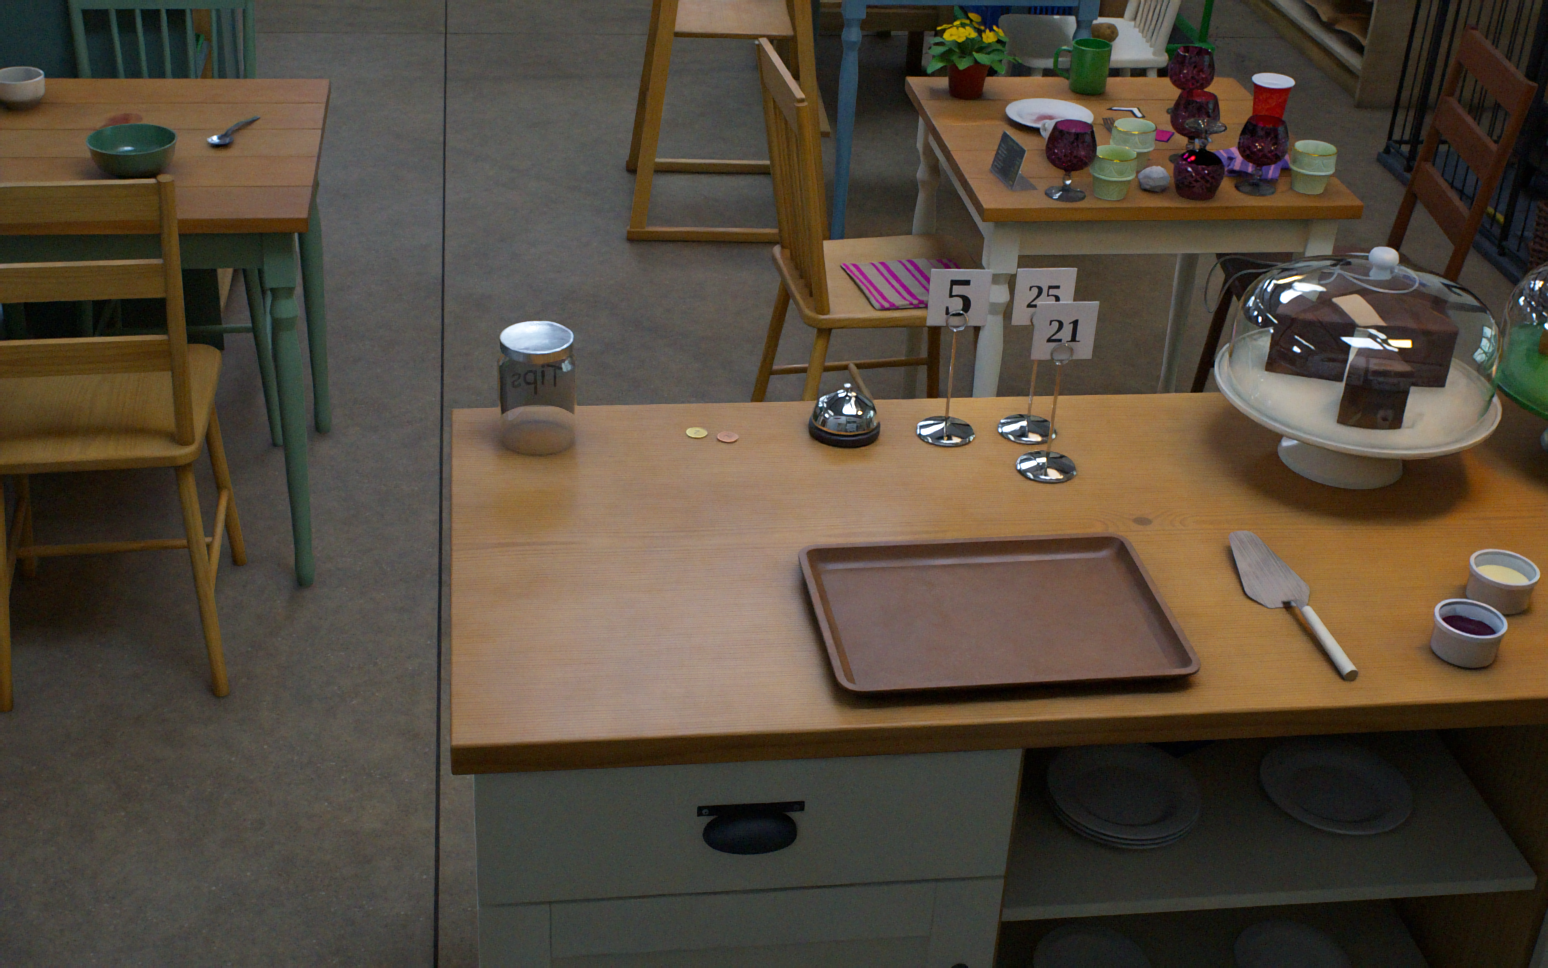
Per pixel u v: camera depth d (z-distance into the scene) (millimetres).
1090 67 3961
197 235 3294
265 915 2902
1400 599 2077
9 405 3259
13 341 3020
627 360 4525
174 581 3651
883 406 2399
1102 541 2118
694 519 2149
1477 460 2352
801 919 1976
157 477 3973
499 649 1921
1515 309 5013
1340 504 2245
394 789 3164
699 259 5040
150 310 4401
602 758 1817
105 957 2812
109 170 3324
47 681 3368
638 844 1900
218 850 3019
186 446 3169
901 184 5559
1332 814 2203
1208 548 2148
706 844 1911
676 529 2129
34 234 3214
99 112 3640
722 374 4487
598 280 4899
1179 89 4054
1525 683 1954
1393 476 2294
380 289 4793
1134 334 4776
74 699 3328
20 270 2935
